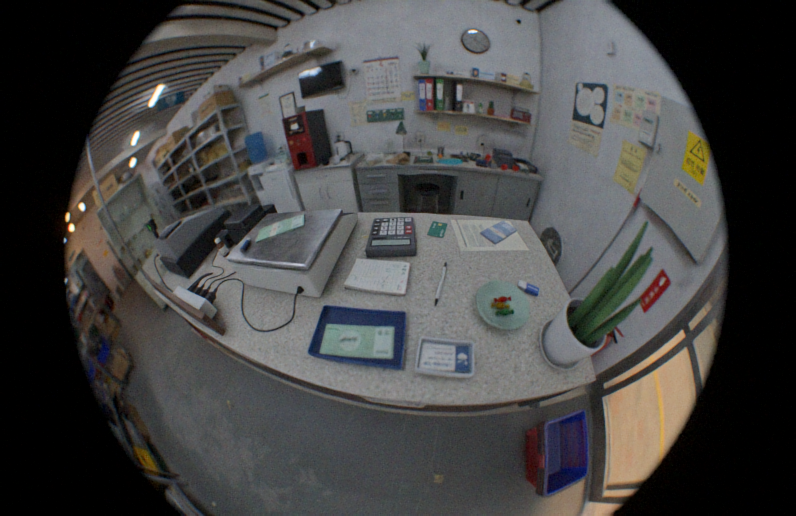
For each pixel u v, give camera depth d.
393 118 1.772
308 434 0.784
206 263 0.584
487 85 1.348
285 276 0.395
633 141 0.390
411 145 1.980
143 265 1.021
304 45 1.035
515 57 1.022
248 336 0.361
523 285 0.414
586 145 0.847
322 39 1.108
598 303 0.200
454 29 0.961
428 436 0.790
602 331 0.181
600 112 0.574
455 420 0.843
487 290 0.407
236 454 0.544
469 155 1.893
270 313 0.412
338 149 1.807
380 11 0.875
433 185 2.046
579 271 1.096
